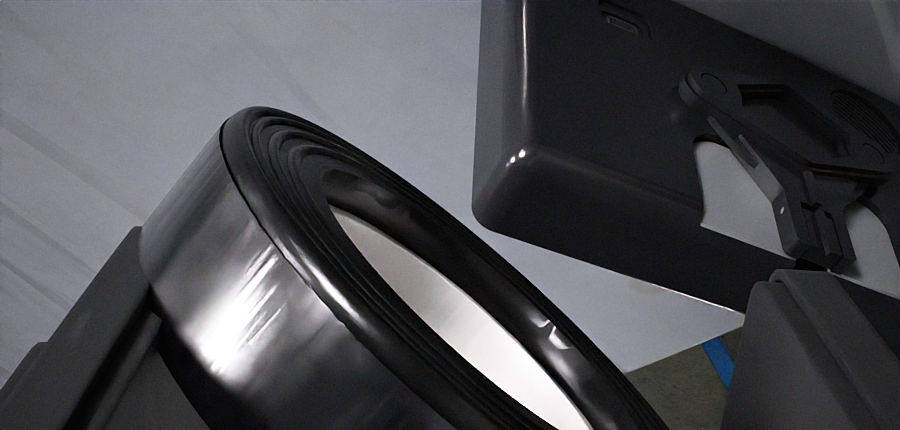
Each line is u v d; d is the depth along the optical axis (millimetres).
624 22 231
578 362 115
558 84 200
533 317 119
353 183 107
